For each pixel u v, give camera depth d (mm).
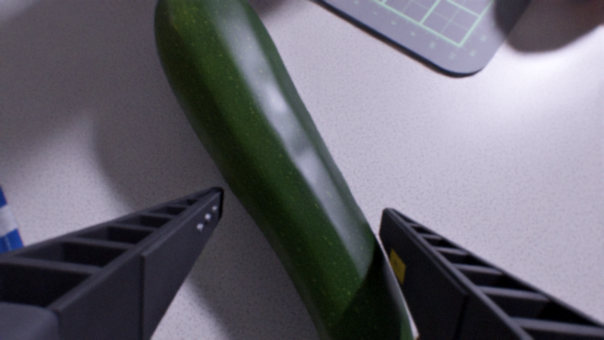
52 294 62
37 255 68
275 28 204
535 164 173
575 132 179
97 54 198
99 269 63
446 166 173
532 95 187
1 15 209
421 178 171
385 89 189
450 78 191
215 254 160
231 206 167
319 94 188
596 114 182
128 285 69
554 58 195
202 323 150
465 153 175
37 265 61
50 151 178
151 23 206
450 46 195
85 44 201
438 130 180
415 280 100
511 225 163
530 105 184
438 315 83
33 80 193
